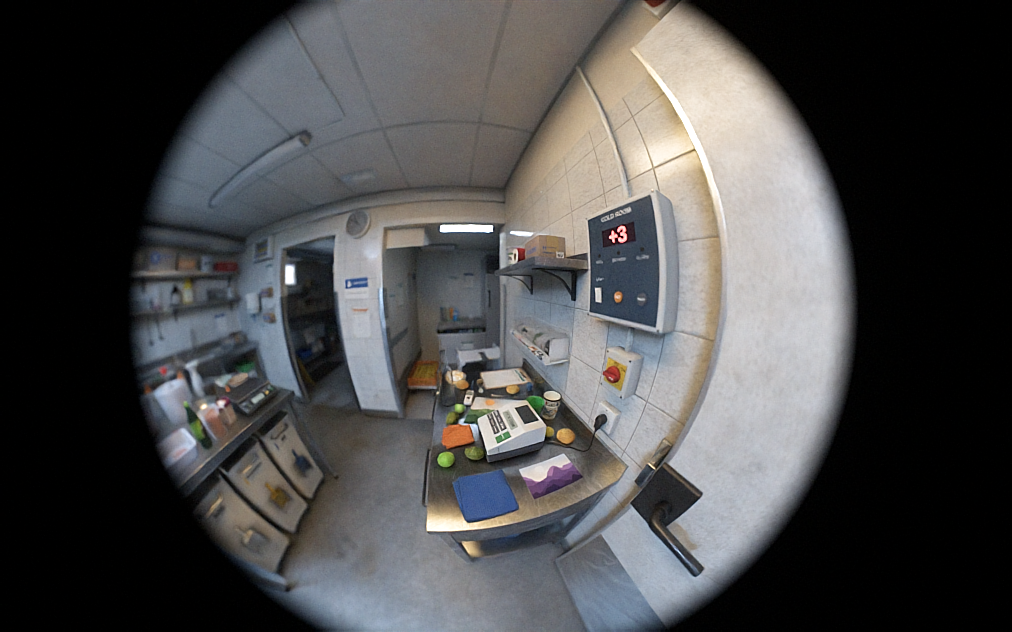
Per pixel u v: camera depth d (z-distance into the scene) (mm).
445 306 3236
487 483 381
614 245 357
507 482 384
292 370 1326
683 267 237
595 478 349
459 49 208
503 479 394
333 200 1205
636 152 265
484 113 621
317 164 640
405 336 2357
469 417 727
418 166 1085
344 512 443
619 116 251
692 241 204
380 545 322
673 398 245
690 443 130
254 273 1019
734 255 93
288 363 1304
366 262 1435
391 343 1782
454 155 1013
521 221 1208
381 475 896
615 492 310
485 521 256
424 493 376
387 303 1743
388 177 1142
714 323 171
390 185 1278
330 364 2689
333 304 3939
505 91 460
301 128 291
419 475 995
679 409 221
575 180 559
